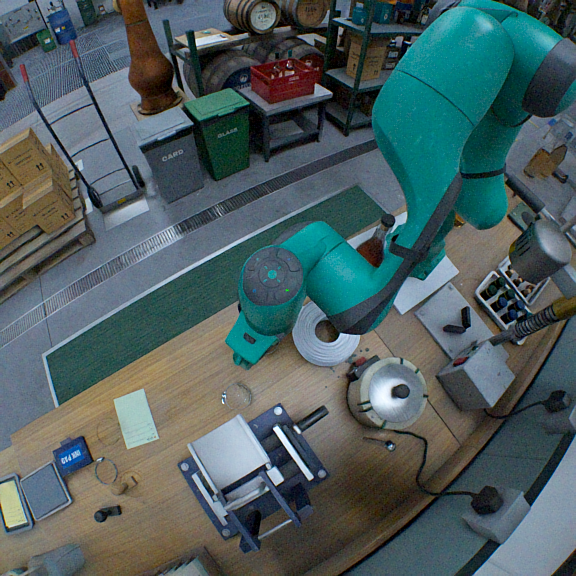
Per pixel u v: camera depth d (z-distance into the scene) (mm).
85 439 569
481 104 206
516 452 437
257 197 2212
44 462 524
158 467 558
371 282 335
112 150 2372
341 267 351
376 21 1744
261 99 1852
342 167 2255
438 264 820
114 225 1929
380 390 529
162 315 1625
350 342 660
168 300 1671
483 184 438
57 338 1519
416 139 237
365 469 572
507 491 320
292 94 1831
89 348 1503
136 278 1736
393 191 2150
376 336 725
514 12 175
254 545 339
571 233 940
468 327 706
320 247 353
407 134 240
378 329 734
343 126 2412
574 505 220
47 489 478
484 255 859
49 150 1729
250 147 2349
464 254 857
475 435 575
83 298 1656
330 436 609
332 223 1966
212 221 1956
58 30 4477
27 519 482
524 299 751
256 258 317
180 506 519
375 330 733
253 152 2316
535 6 9377
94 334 1545
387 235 851
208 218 1969
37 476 489
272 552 478
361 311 337
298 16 1824
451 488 500
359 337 669
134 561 439
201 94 1947
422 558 349
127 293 1685
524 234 420
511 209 976
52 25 4320
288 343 713
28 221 1696
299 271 311
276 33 1935
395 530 456
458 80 193
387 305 341
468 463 543
